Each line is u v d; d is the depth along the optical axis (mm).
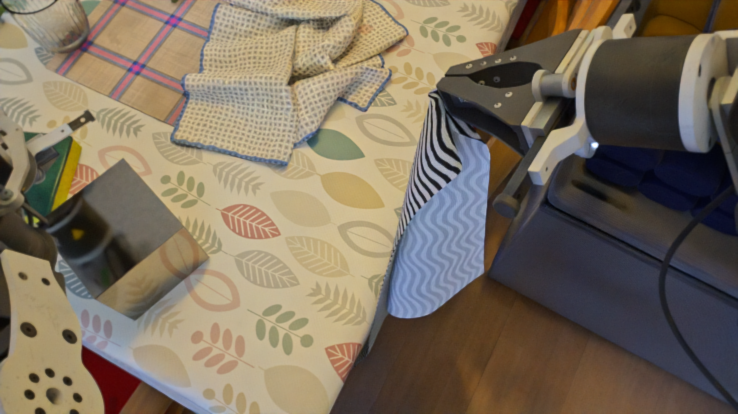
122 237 517
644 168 824
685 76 248
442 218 488
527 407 1282
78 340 316
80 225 521
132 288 531
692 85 246
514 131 307
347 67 675
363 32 728
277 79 642
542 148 287
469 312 1369
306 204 642
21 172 353
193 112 681
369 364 1318
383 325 1355
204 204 640
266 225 631
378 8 744
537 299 1312
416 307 572
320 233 627
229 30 724
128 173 543
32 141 510
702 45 250
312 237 625
